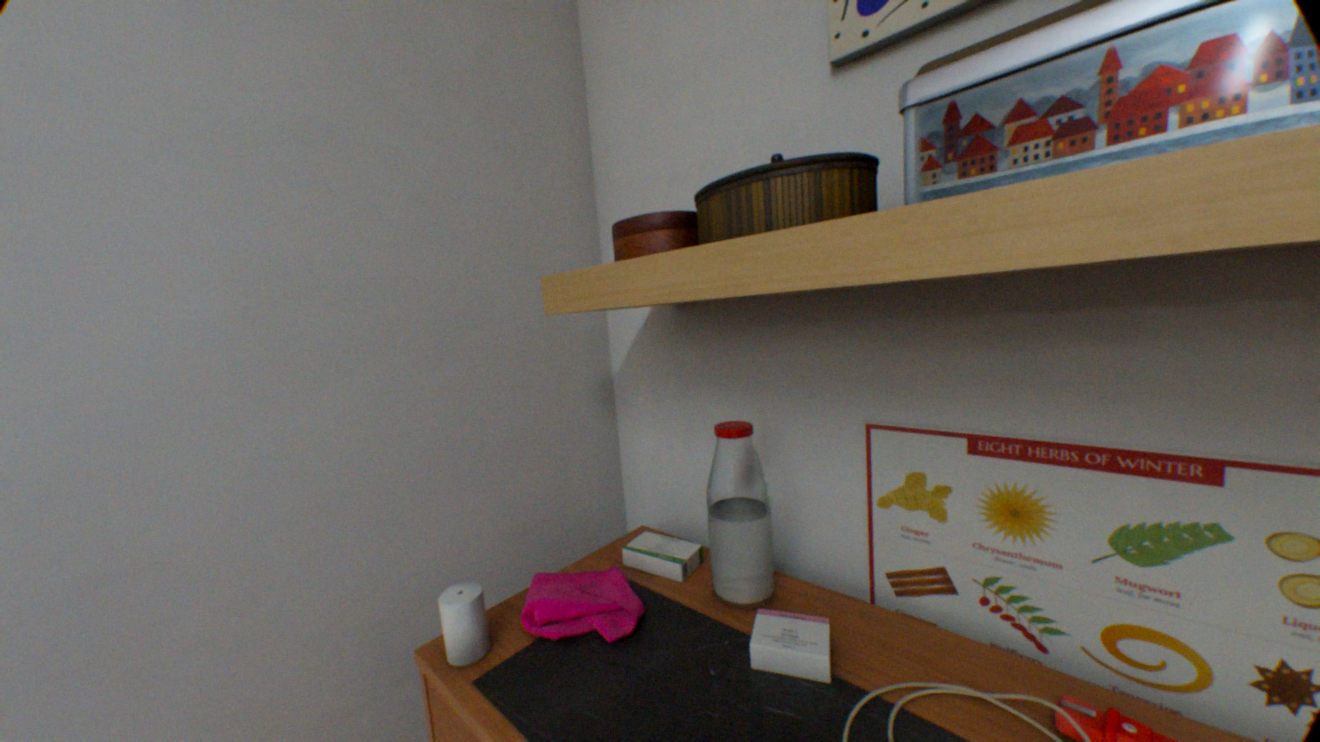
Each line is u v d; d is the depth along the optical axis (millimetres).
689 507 860
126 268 477
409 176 661
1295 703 409
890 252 333
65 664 458
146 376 488
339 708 620
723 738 424
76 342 456
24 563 439
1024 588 528
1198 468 428
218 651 535
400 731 675
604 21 822
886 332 586
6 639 432
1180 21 267
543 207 820
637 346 888
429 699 571
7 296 428
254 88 542
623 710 462
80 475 461
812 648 483
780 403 702
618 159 849
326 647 607
